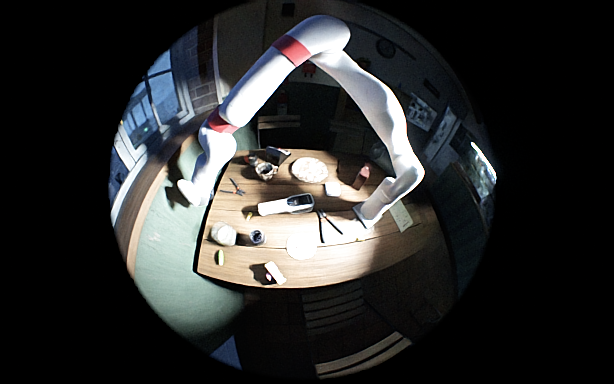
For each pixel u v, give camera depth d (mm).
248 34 390
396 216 514
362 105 197
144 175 172
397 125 185
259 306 670
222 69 385
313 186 597
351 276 346
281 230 448
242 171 622
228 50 328
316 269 364
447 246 932
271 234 433
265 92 158
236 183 567
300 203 468
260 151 743
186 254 290
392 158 314
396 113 169
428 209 1456
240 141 920
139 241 89
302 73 1188
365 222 476
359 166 734
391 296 701
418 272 813
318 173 645
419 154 2319
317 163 686
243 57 534
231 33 232
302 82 1300
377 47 681
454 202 968
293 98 1498
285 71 134
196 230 392
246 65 643
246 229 432
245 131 1004
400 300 638
